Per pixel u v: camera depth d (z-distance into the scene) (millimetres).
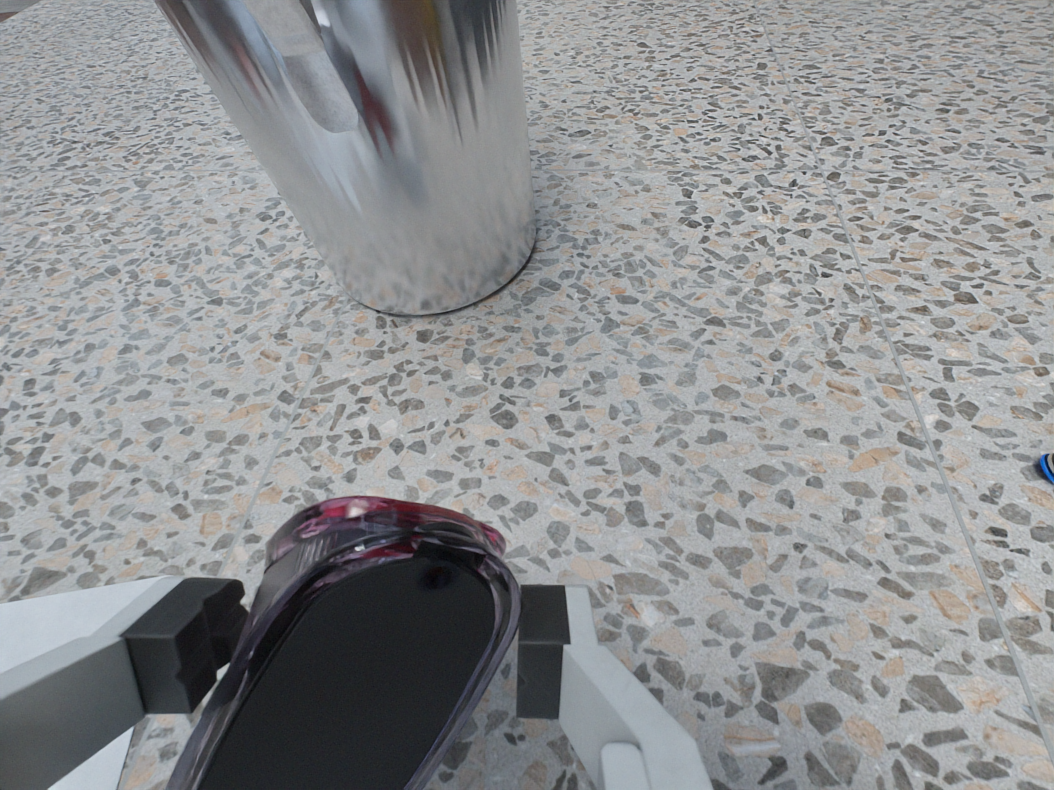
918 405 177
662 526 159
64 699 66
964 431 170
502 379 198
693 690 132
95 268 263
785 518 157
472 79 144
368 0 114
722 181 265
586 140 300
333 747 71
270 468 183
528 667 76
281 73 125
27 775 64
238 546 166
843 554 150
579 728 72
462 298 214
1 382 219
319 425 192
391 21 119
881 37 351
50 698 65
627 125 306
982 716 124
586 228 250
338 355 213
